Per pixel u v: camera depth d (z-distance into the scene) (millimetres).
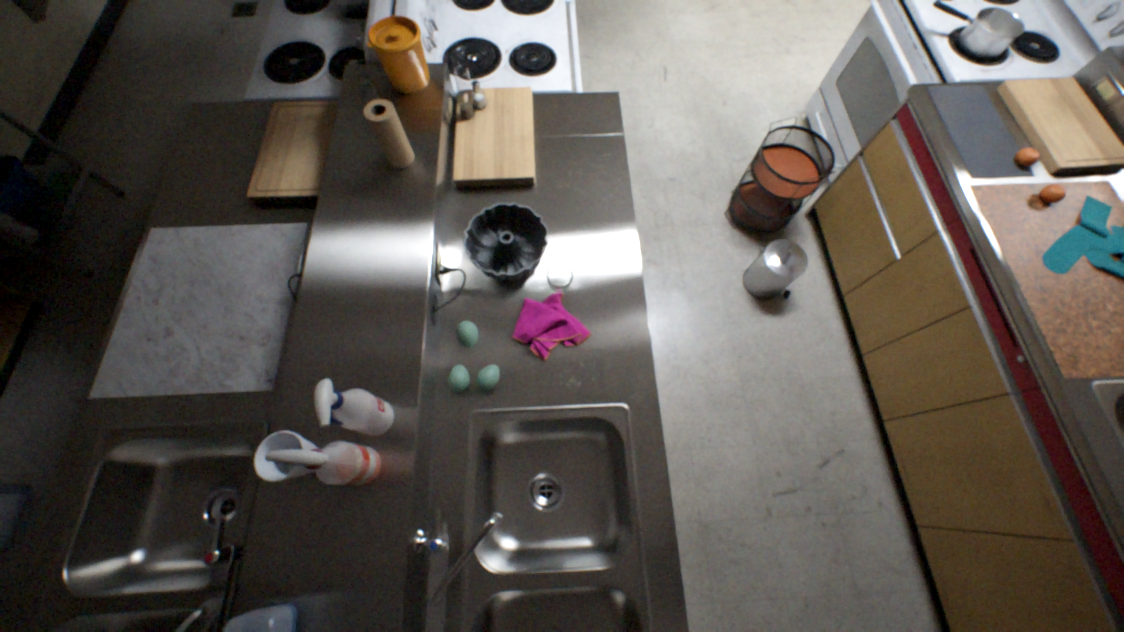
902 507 2018
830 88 2621
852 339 2332
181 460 1381
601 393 1294
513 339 1356
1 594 1854
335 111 1653
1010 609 1511
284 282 1420
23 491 1933
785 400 2203
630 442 1238
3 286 2152
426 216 1354
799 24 3295
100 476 1205
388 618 954
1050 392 1343
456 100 1738
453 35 1883
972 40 1825
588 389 1299
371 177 1409
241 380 1296
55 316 2338
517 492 1361
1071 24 1885
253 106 1716
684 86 3036
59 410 2150
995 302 1528
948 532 1741
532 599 1251
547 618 1236
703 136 2864
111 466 1232
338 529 1019
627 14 3320
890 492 2042
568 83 1780
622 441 1244
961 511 1681
